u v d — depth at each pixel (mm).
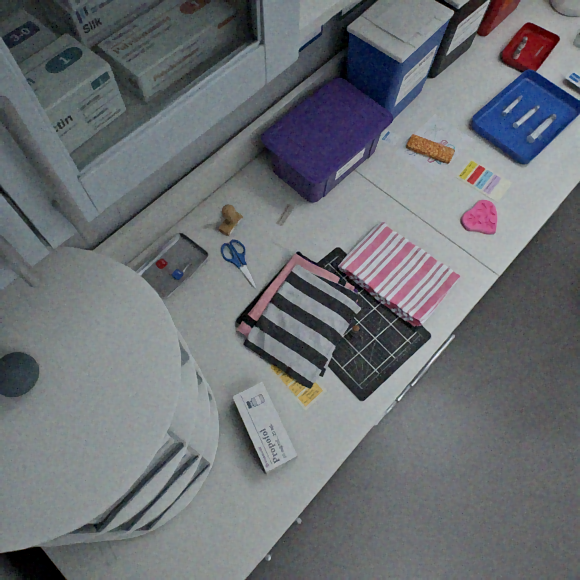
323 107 1251
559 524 1832
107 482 588
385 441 1935
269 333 1115
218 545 968
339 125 1231
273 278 1183
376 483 1874
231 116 1194
